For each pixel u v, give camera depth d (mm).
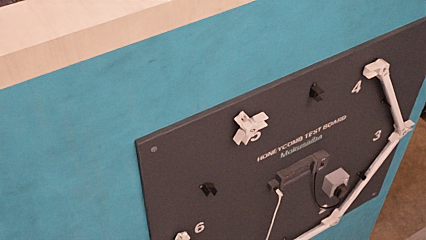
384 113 1863
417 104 2012
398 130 1934
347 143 1855
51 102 1047
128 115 1190
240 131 1403
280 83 1402
